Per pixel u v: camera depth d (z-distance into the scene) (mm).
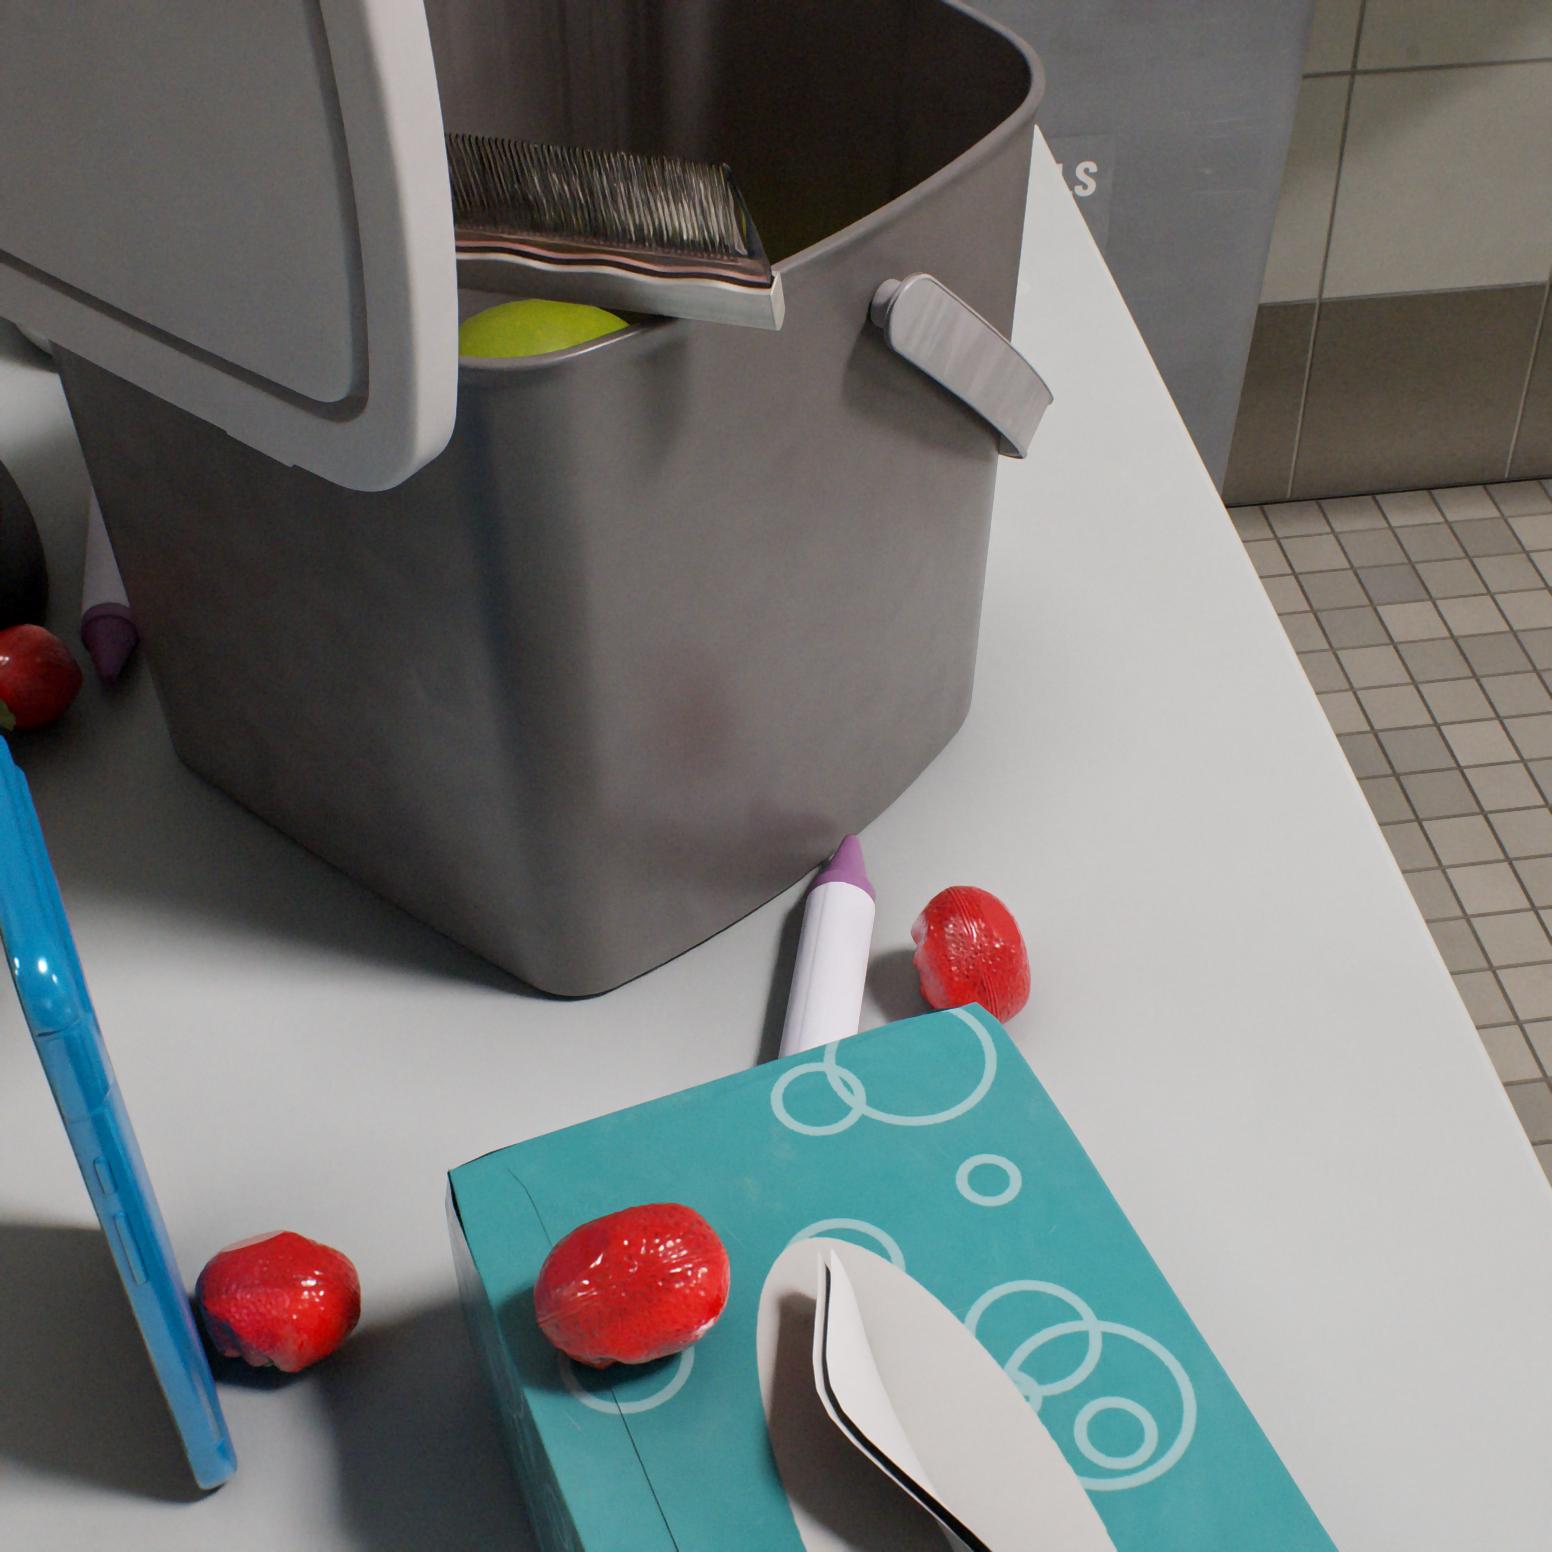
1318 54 1787
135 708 637
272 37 352
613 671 487
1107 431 730
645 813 521
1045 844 592
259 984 560
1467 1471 456
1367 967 558
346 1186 514
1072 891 579
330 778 558
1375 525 2044
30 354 776
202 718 589
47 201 432
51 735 630
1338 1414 467
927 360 489
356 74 344
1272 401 1999
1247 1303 487
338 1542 449
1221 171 1545
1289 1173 512
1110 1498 381
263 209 384
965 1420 392
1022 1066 451
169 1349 419
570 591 467
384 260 369
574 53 621
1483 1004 1622
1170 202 1556
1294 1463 459
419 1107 531
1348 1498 452
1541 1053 1588
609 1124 443
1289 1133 521
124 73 386
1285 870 583
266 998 556
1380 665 1900
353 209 372
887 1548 375
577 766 500
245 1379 477
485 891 540
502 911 541
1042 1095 445
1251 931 568
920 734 595
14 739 629
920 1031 458
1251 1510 379
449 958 565
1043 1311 408
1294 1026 544
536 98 632
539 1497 415
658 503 466
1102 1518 378
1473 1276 491
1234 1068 535
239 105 369
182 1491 458
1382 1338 480
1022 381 540
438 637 486
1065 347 767
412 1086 535
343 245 375
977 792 607
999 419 538
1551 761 1810
